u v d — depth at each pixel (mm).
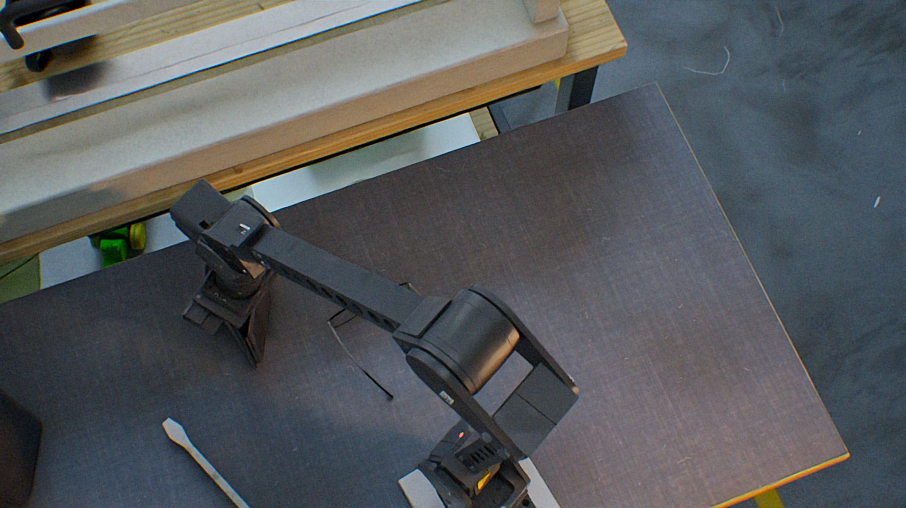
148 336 1560
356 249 1610
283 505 1475
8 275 2209
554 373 983
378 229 1622
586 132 1682
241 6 1664
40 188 1469
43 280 2211
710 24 2697
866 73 2649
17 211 1464
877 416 2342
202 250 1264
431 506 1463
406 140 2330
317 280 1113
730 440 1510
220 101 1519
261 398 1528
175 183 1546
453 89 1597
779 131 2590
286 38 1637
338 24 1646
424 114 1602
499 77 1615
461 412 975
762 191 2533
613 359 1551
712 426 1517
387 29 1562
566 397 982
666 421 1519
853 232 2497
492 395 1531
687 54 2666
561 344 1559
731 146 2575
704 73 2646
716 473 1493
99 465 1493
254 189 2287
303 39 1639
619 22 2698
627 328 1568
